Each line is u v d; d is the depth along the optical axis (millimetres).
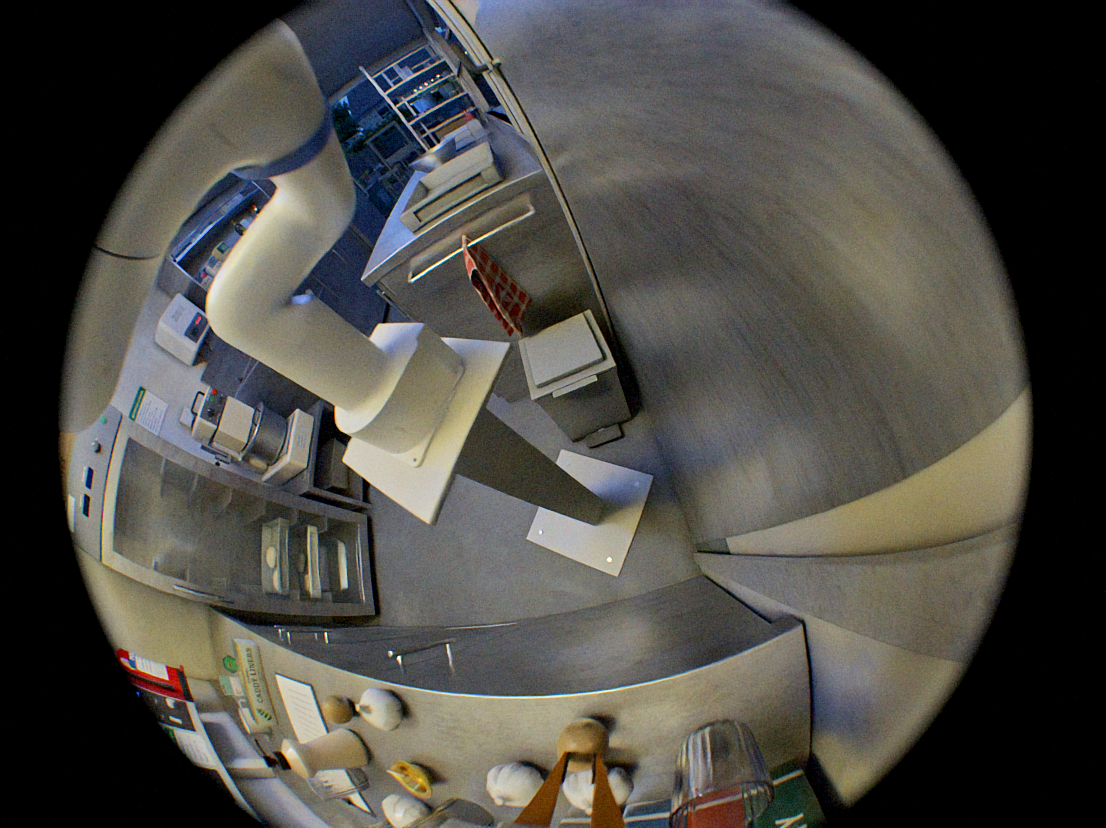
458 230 695
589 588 1024
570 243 808
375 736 213
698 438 418
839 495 104
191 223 711
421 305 879
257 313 156
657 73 72
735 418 240
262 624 790
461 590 1199
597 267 729
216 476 717
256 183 1148
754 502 246
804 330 101
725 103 57
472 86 1188
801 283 89
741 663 152
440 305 901
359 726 225
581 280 940
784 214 76
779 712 114
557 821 114
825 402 103
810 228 66
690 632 313
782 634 148
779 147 53
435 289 843
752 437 213
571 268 890
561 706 187
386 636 793
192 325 821
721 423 286
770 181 71
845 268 59
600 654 347
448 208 658
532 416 1403
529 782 133
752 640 167
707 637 268
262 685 302
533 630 694
